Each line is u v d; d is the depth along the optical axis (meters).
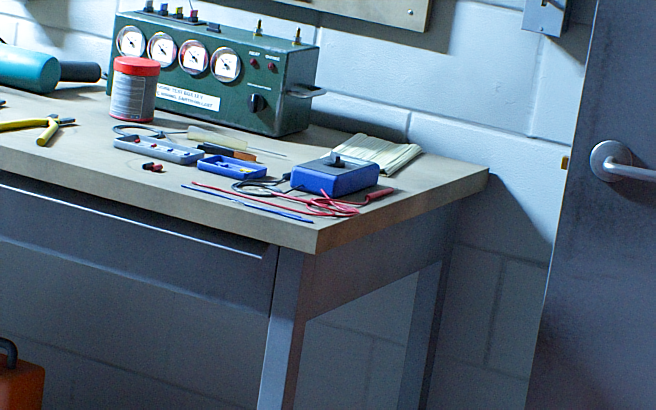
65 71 3.306
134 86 3.125
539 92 3.161
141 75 3.121
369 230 2.800
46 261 3.649
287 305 2.711
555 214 3.180
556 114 3.154
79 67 3.336
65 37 3.556
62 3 3.548
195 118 3.248
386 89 3.281
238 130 3.204
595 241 2.924
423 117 3.260
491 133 3.209
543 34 3.143
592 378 2.967
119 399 3.622
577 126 2.897
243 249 2.707
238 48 3.174
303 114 3.240
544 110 3.162
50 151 2.855
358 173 2.871
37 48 3.587
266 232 2.674
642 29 2.845
